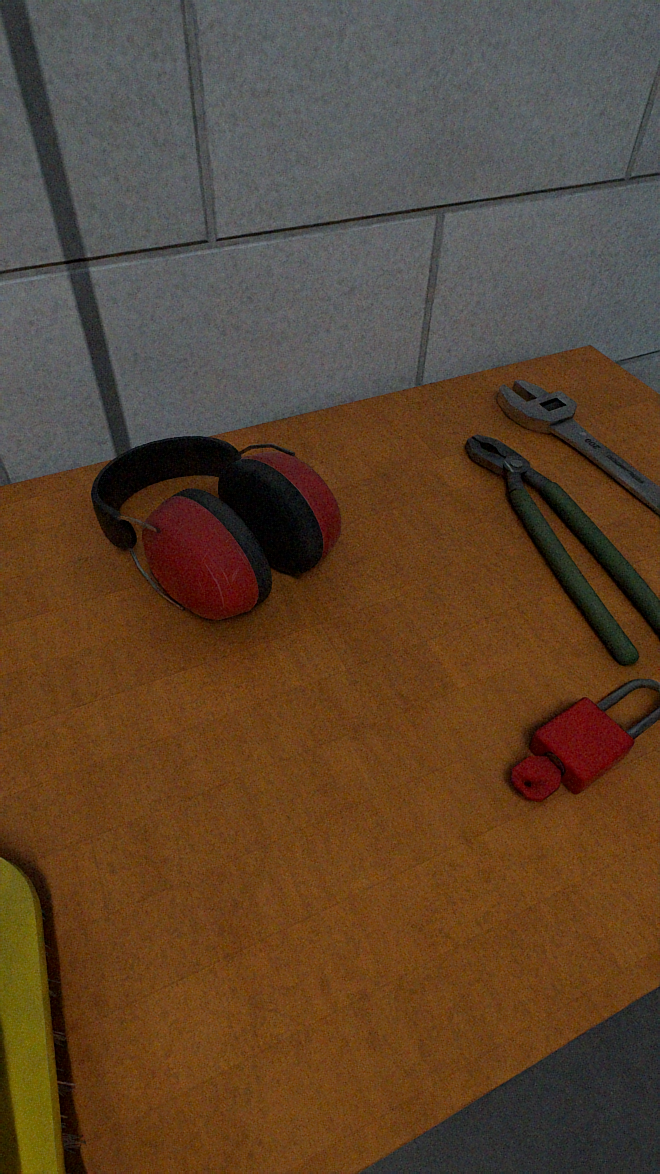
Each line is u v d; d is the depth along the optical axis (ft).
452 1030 0.997
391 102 1.623
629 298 2.414
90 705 1.352
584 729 1.268
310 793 1.239
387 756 1.293
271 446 1.585
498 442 1.921
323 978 1.038
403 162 1.735
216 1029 0.990
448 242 1.949
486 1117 3.145
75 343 1.694
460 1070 0.964
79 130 1.401
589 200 2.057
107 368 1.773
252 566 1.343
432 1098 0.942
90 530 1.691
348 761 1.284
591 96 1.830
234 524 1.340
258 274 1.773
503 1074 0.963
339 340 2.018
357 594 1.570
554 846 1.185
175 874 1.136
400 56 1.563
